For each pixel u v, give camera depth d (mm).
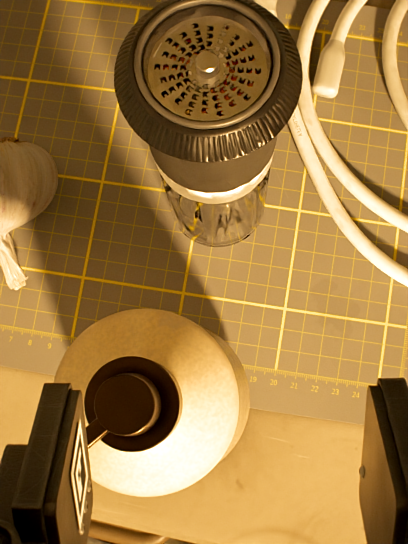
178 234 483
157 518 455
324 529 451
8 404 469
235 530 452
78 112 500
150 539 566
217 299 475
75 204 488
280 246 480
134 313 347
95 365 336
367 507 187
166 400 311
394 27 496
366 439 189
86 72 505
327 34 505
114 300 476
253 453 460
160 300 476
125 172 491
